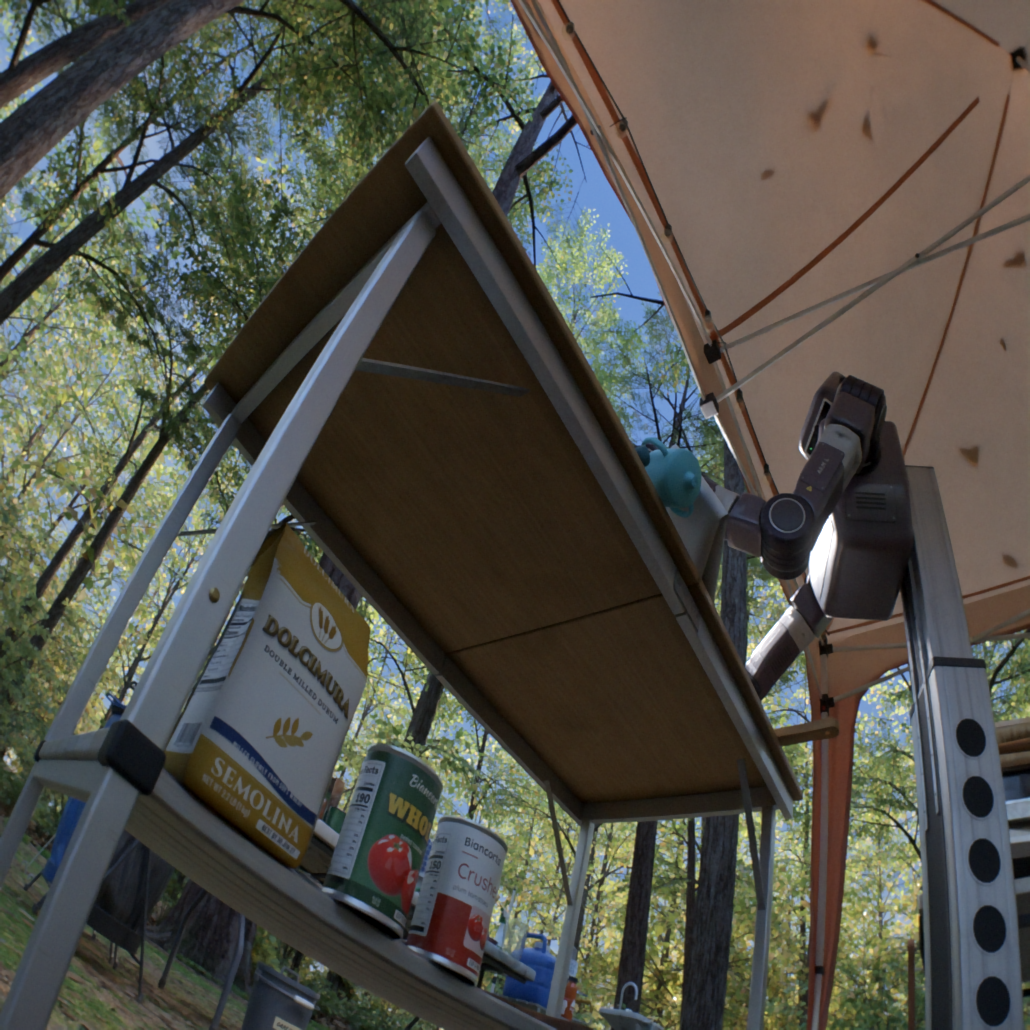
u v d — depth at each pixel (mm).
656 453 852
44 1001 226
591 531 892
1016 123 1709
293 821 396
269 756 387
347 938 421
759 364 2044
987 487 2089
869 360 2027
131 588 725
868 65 1564
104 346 17460
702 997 5295
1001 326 1912
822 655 2693
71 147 8764
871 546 1083
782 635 1421
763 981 992
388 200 650
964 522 2191
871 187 1751
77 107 4297
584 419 734
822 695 2552
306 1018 1913
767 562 1012
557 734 1320
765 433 2191
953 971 681
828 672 2679
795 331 1972
